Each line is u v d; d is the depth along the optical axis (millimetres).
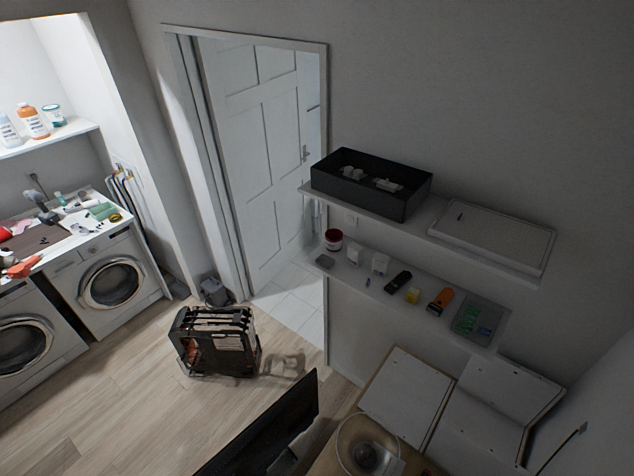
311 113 3095
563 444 1023
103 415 2188
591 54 720
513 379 1259
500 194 1001
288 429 1848
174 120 1935
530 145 884
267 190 2539
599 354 1079
